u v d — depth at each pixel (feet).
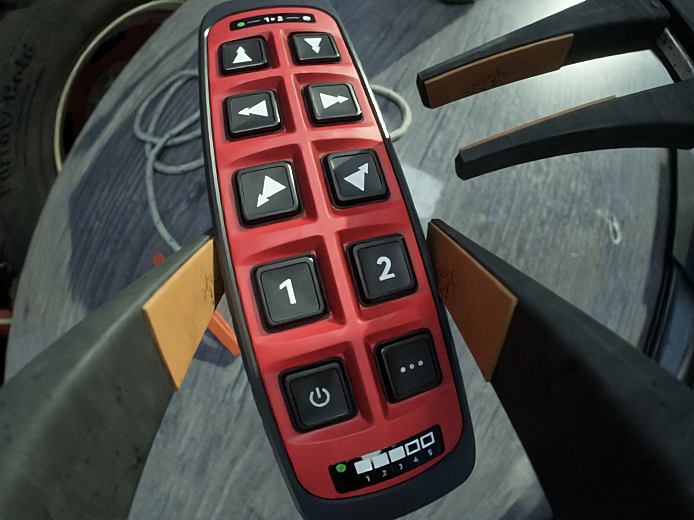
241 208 0.273
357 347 0.270
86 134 1.235
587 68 1.279
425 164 1.204
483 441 1.099
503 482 1.076
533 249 1.173
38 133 1.068
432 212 1.185
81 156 1.222
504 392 0.178
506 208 1.188
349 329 0.271
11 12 0.423
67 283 1.158
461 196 1.192
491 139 0.241
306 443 0.251
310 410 0.257
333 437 0.255
